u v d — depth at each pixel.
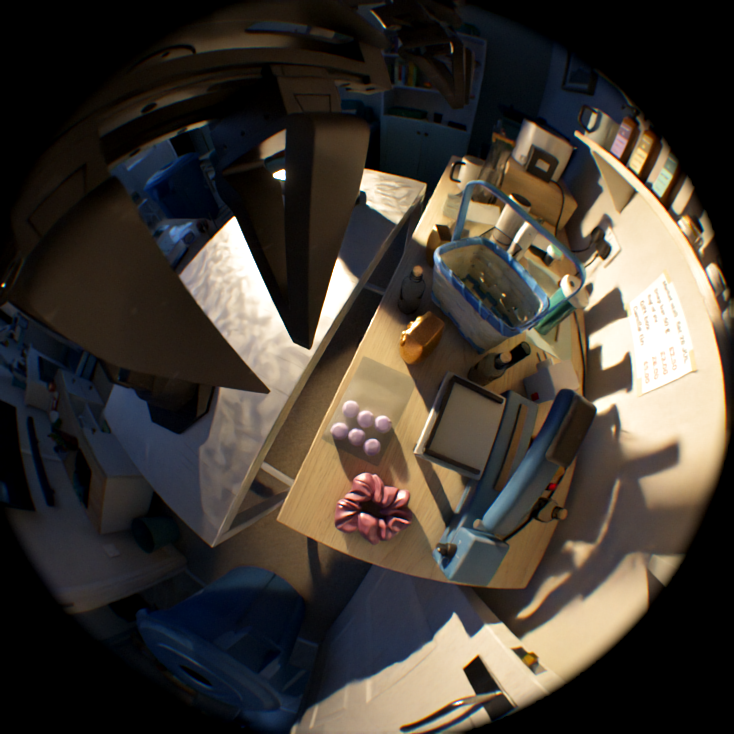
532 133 0.324
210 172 2.332
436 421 0.301
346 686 0.196
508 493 0.213
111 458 0.698
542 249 0.461
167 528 0.817
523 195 0.507
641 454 0.150
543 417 0.340
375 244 0.482
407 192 0.561
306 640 0.669
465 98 0.109
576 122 0.264
